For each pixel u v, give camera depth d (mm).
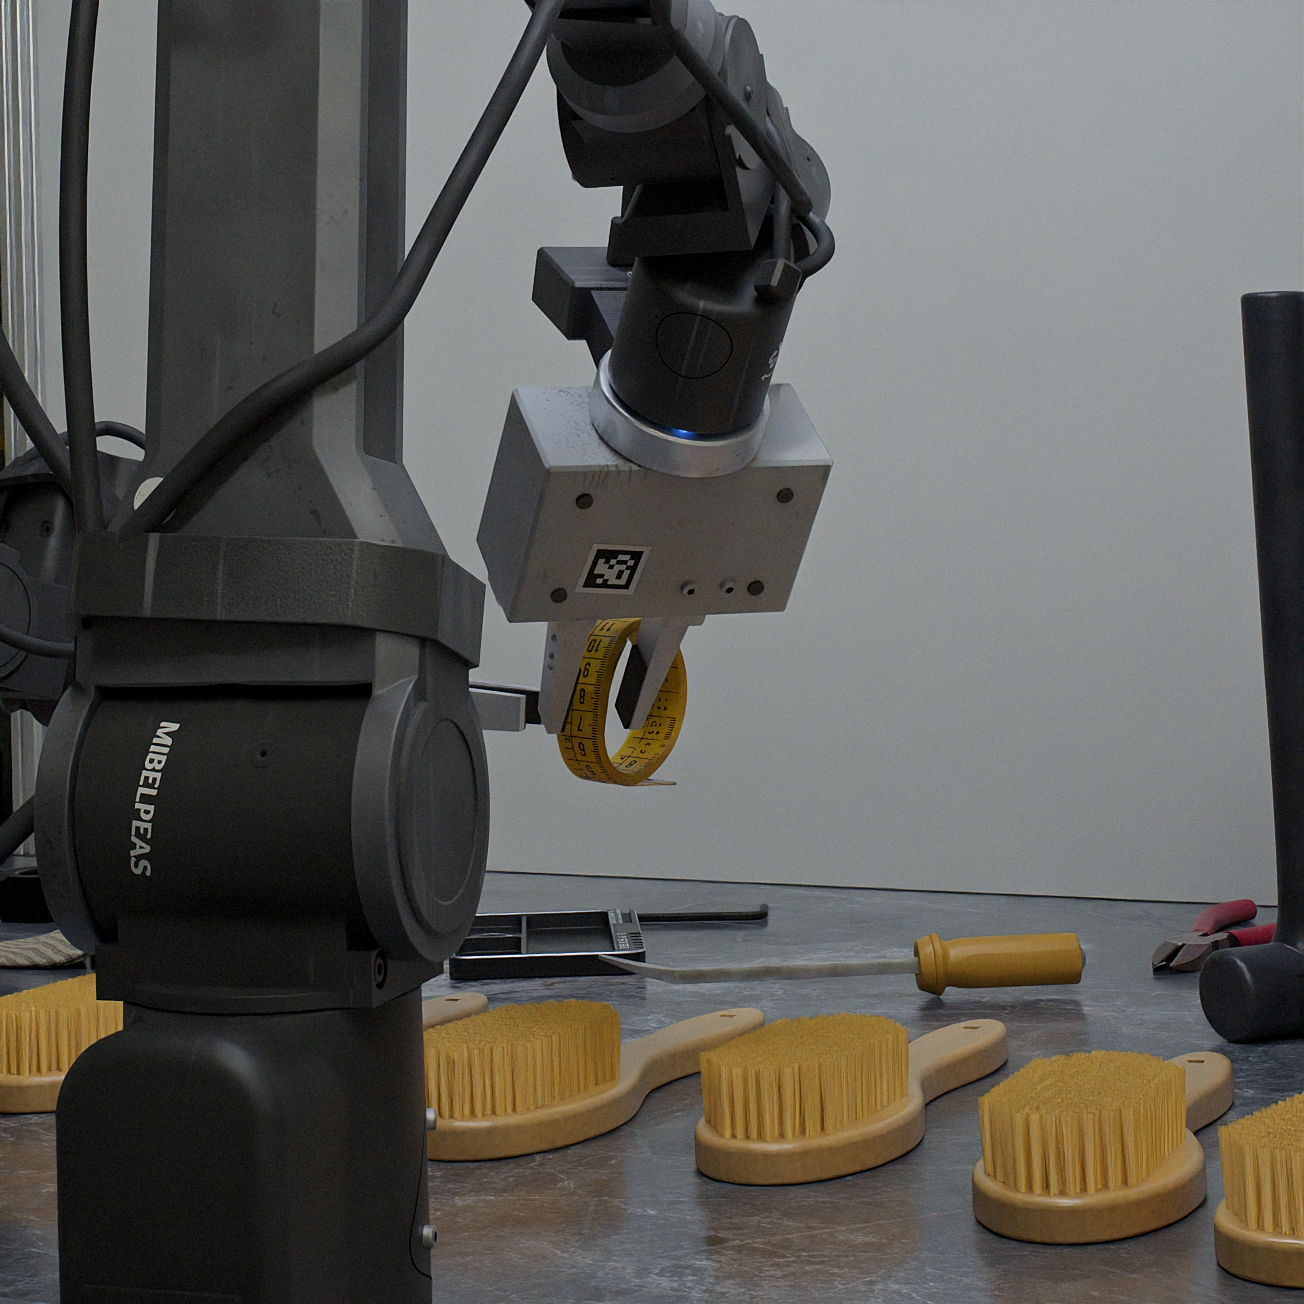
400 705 601
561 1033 1014
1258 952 1131
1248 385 1164
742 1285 821
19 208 1860
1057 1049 1128
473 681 1150
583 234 1673
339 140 637
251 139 640
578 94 925
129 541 623
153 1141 576
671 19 888
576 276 1075
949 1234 867
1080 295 1521
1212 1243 847
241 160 640
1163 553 1491
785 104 1613
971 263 1552
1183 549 1486
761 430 1012
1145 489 1497
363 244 637
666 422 996
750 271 991
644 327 987
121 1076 580
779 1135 942
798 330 1601
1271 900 1453
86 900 619
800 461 1026
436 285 1722
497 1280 835
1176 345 1493
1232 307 1480
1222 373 1480
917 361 1565
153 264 649
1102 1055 946
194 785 607
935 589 1552
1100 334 1514
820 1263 840
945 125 1564
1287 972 1125
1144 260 1504
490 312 1702
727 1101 944
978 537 1542
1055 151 1532
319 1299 581
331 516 617
